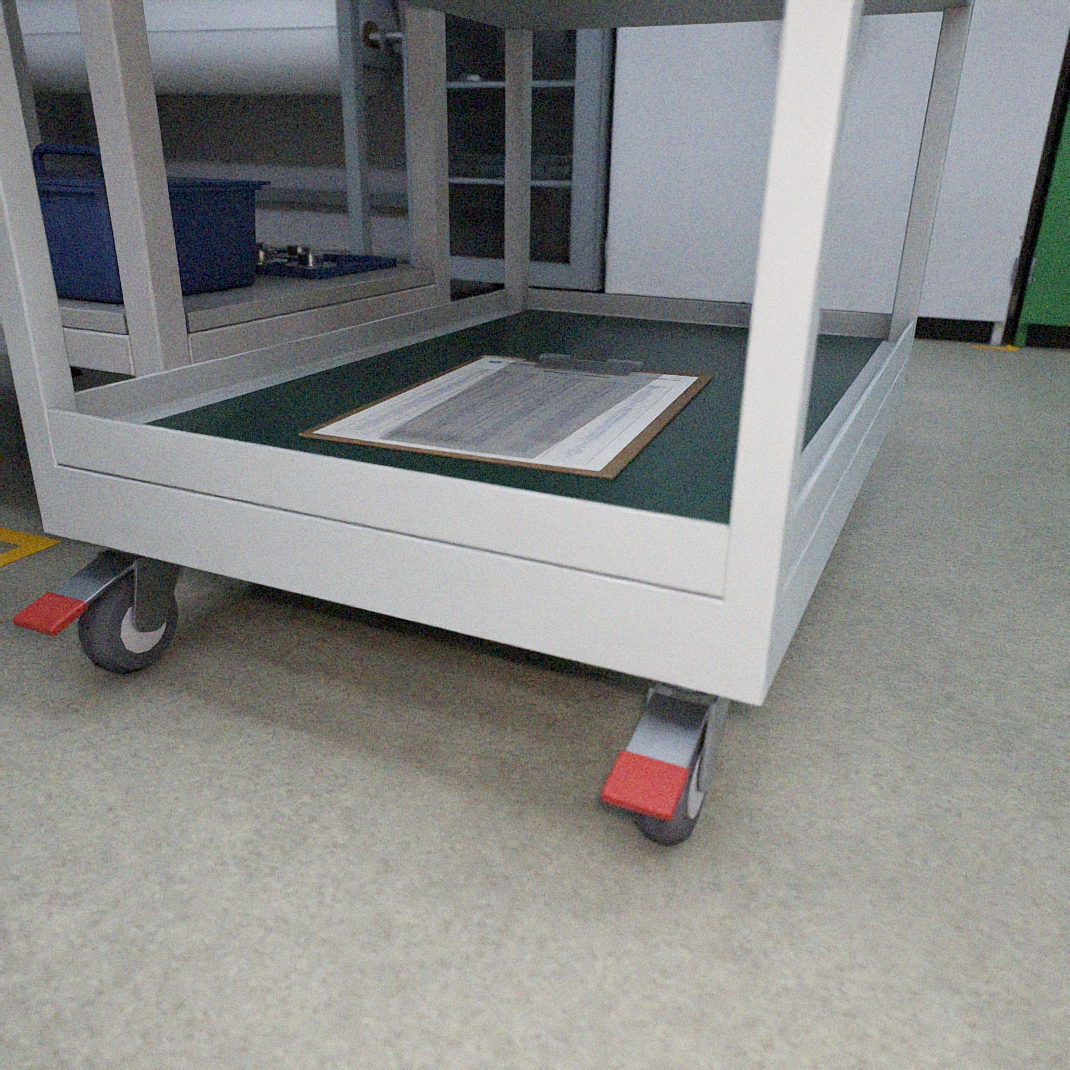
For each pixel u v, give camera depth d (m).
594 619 0.486
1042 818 0.553
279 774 0.577
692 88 2.035
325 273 1.081
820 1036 0.414
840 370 0.895
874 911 0.482
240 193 0.960
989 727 0.640
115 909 0.475
